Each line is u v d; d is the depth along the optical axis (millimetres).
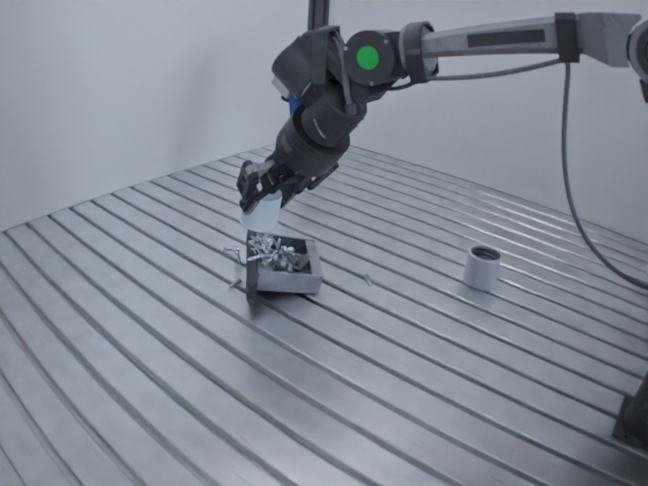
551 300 704
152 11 871
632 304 706
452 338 613
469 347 599
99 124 879
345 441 461
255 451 443
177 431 455
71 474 401
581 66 876
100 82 847
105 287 662
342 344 598
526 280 749
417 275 745
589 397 517
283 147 562
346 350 598
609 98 861
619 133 872
